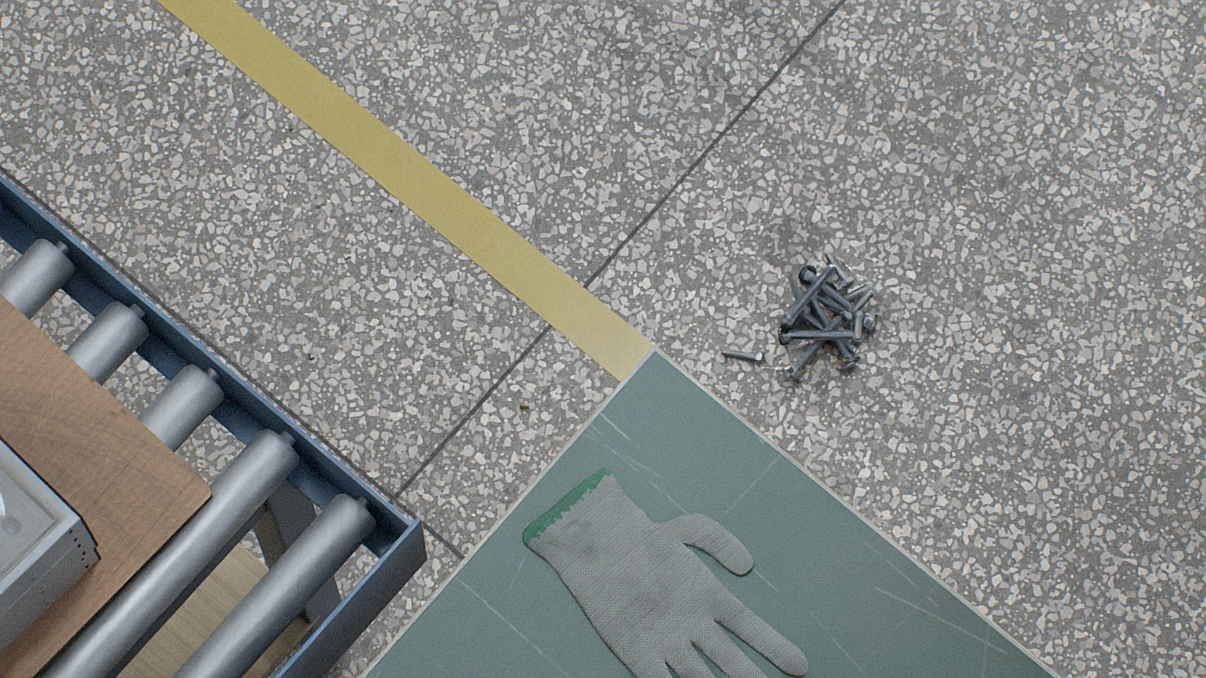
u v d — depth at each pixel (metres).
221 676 2.427
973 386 3.275
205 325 3.283
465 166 3.334
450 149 3.339
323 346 3.278
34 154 3.332
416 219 3.317
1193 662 3.199
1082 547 3.230
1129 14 3.390
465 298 3.294
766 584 2.397
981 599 3.214
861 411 3.266
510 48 3.371
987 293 3.303
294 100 3.350
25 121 3.342
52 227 2.515
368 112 3.348
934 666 2.382
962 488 3.245
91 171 3.327
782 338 3.262
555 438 3.254
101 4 3.379
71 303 3.288
